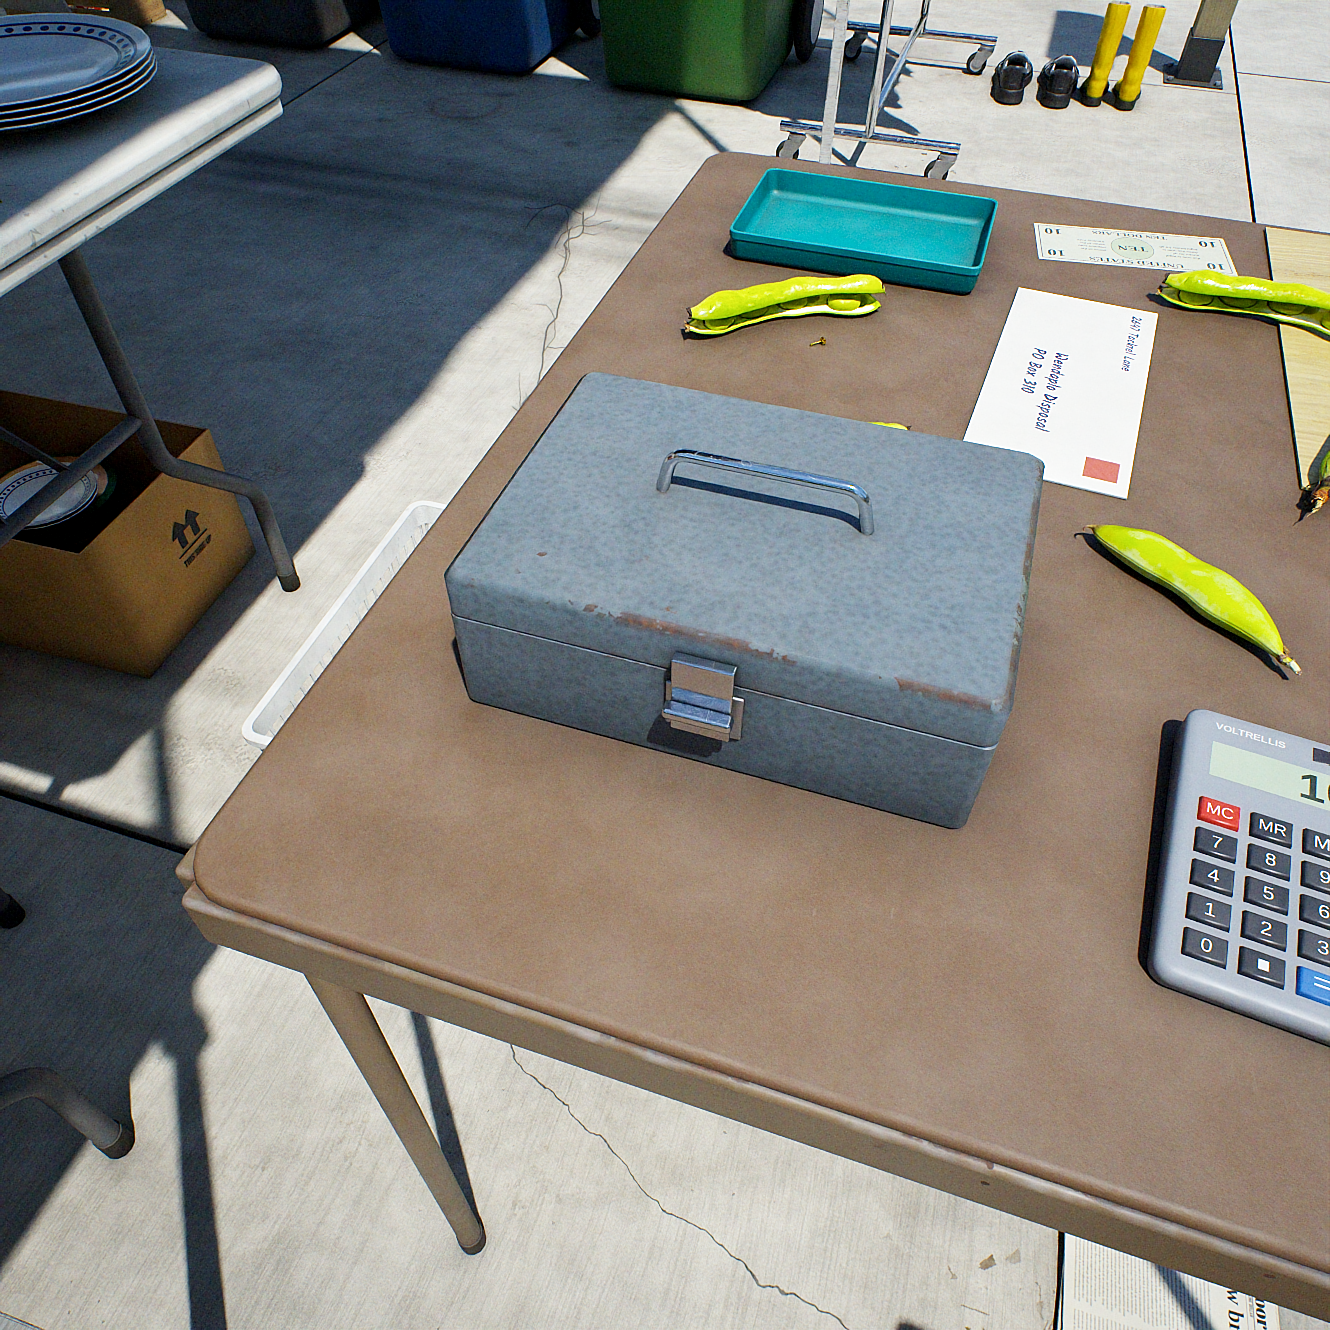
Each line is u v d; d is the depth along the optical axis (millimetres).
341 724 503
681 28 2843
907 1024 403
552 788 478
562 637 453
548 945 425
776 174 892
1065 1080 389
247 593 1593
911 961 421
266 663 1494
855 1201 1015
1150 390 706
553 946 425
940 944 426
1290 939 414
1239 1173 367
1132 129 2870
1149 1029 403
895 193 872
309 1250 984
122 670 1475
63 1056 1107
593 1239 991
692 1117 1069
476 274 2285
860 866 451
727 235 858
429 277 2274
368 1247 986
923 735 423
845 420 529
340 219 2464
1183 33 3433
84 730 1409
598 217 2479
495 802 473
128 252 2345
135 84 966
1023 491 490
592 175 2642
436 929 430
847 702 424
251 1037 1123
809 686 424
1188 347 743
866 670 412
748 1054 395
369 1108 1073
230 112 993
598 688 471
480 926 431
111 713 1429
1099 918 435
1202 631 550
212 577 1560
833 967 419
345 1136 1054
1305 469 642
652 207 2518
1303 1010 395
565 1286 965
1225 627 543
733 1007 408
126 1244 986
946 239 847
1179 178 2651
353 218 2468
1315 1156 371
